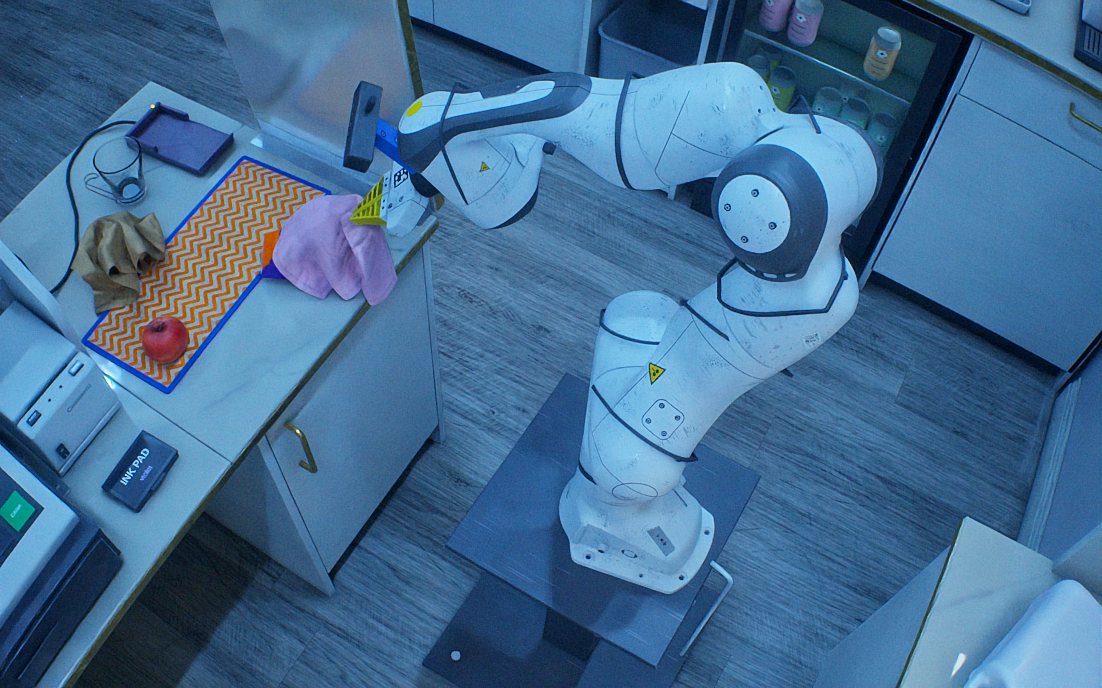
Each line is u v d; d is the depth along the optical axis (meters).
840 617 1.919
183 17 2.878
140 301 1.336
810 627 1.905
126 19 2.873
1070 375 2.198
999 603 1.159
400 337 1.603
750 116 0.826
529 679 1.803
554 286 2.349
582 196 2.519
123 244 1.339
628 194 2.534
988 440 2.180
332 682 1.781
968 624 1.142
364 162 1.092
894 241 2.220
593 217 2.481
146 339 1.239
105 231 1.360
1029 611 1.092
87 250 1.315
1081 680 0.974
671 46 2.569
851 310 0.857
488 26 2.644
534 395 2.176
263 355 1.303
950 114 1.869
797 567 1.979
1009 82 1.729
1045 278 2.034
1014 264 2.060
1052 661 0.990
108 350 1.286
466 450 2.088
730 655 1.865
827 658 1.762
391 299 1.498
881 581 1.968
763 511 2.049
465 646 1.832
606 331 1.075
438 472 2.054
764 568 1.975
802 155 0.774
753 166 0.763
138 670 1.749
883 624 1.454
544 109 0.908
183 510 1.166
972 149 1.902
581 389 1.455
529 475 1.370
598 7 2.214
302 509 1.550
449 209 2.466
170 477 1.190
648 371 0.970
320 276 1.378
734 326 0.889
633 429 0.975
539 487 1.361
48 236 1.398
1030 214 1.933
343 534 1.784
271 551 1.857
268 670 1.782
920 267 2.234
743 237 0.782
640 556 1.266
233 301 1.346
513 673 1.808
